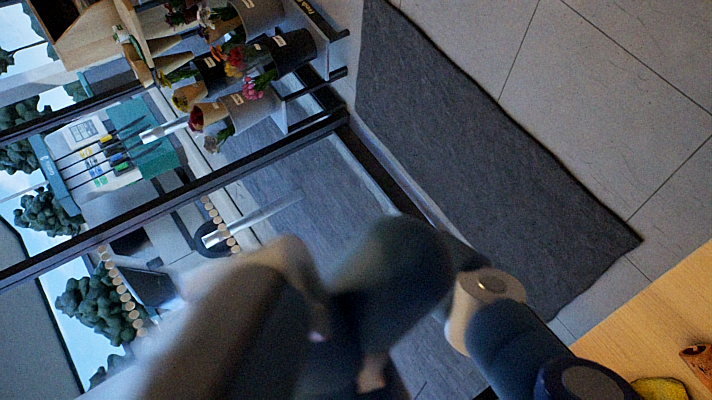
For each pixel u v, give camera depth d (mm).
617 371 584
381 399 109
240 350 55
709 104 1307
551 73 1677
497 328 113
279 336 63
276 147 2948
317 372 91
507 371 106
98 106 3083
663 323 492
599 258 1869
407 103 2490
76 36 3000
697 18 1242
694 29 1257
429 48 2139
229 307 62
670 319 483
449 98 2188
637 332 527
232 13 2762
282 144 2962
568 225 1932
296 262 82
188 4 2849
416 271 93
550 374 98
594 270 1920
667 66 1349
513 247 2299
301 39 2688
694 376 492
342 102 3094
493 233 2382
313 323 78
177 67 3126
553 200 1937
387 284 94
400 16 2208
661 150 1473
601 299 1978
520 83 1812
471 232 2538
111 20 3049
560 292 2156
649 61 1383
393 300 95
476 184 2313
